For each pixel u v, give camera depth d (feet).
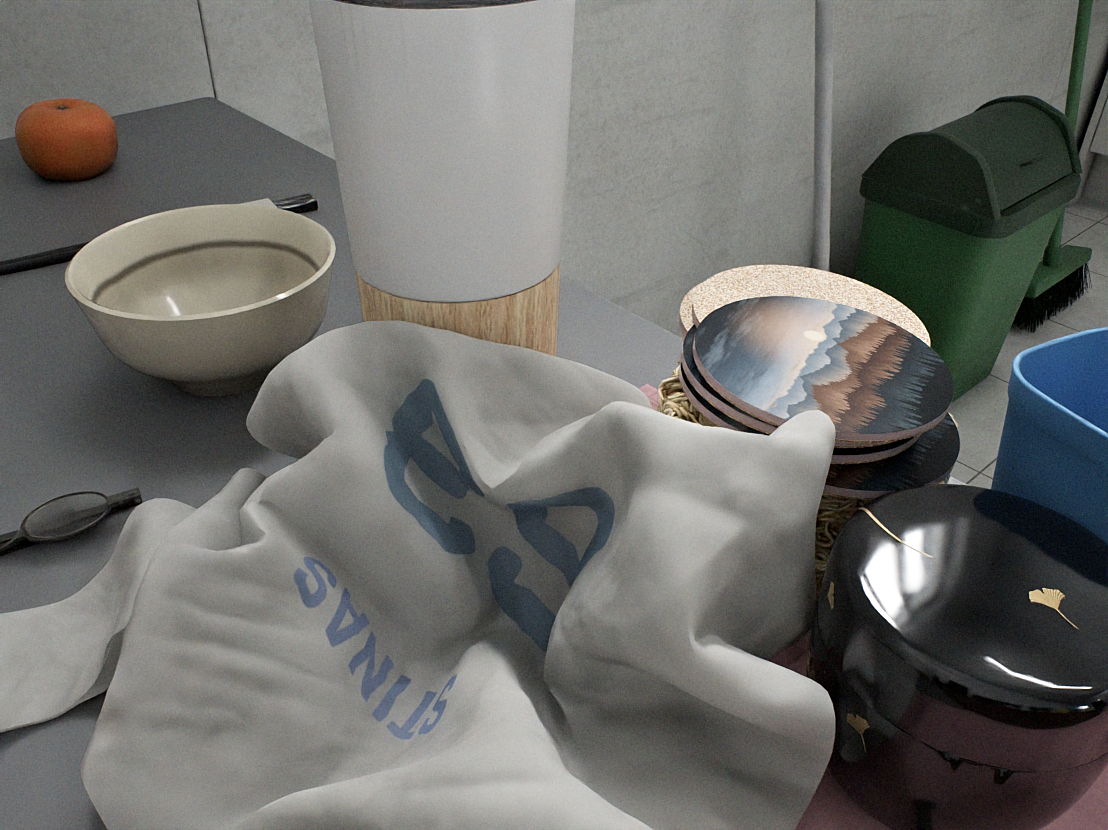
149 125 2.440
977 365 5.709
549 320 1.213
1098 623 0.751
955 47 5.871
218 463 1.320
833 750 0.857
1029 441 0.926
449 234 1.059
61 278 1.755
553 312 1.221
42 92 2.543
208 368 1.333
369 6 0.932
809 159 5.294
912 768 0.777
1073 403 1.038
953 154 4.778
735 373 0.999
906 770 0.782
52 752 0.943
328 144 3.199
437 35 0.933
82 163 2.091
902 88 5.649
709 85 4.422
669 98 4.271
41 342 1.571
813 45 4.844
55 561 1.159
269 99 2.987
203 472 1.303
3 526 1.208
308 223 1.518
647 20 3.962
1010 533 0.832
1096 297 6.886
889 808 0.827
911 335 1.096
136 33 2.638
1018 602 0.764
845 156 5.546
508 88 0.984
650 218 4.559
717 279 1.201
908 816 0.817
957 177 4.808
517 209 1.070
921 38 5.544
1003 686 0.707
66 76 2.566
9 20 2.420
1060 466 0.900
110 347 1.350
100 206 2.022
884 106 5.598
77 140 2.063
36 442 1.351
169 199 2.058
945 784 0.767
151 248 1.529
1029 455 0.931
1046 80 7.041
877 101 5.519
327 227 1.956
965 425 5.559
